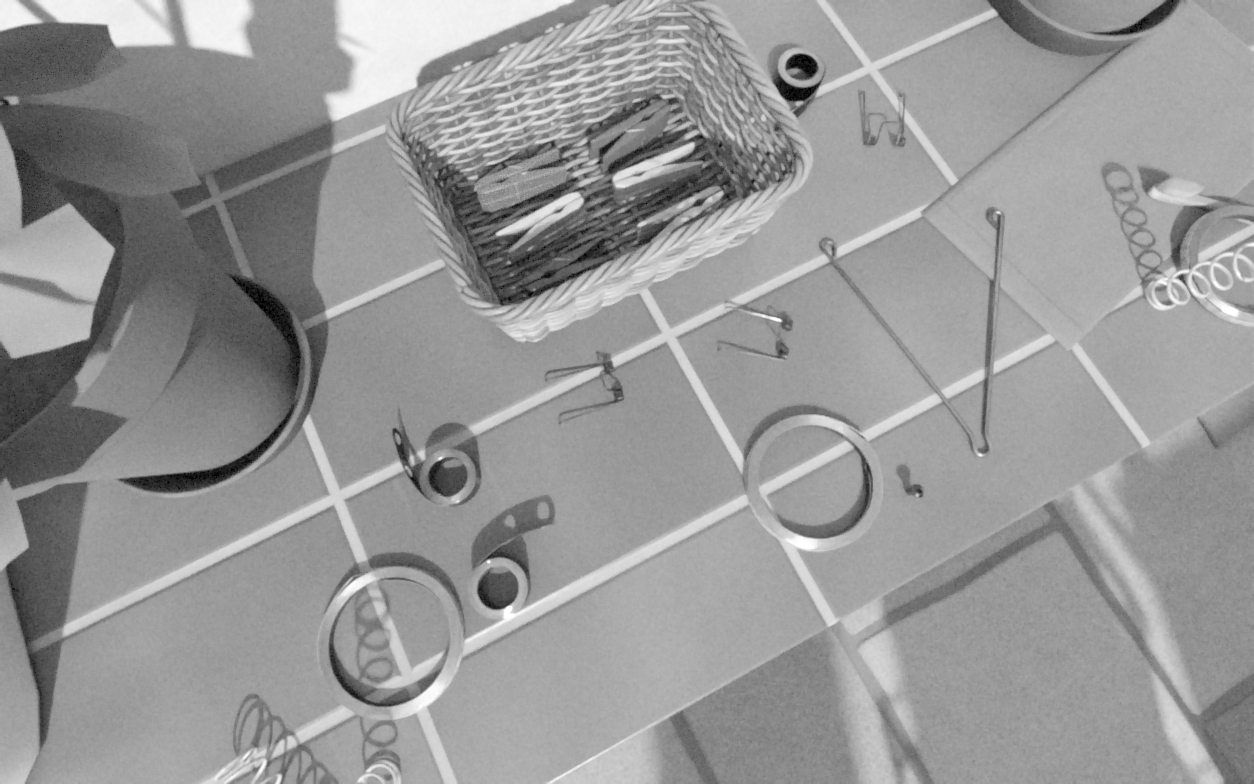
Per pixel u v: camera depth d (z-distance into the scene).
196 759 0.352
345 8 0.385
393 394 0.405
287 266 0.428
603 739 0.355
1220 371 0.410
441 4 0.415
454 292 0.423
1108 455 0.396
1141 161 0.447
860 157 0.450
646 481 0.391
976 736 1.116
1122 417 0.402
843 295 0.423
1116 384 0.407
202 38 0.360
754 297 0.423
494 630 0.369
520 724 0.357
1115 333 0.416
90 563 0.379
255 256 0.430
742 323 0.418
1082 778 1.099
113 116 0.194
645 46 0.406
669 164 0.421
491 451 0.396
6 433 0.240
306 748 0.354
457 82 0.362
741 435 0.399
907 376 0.409
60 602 0.373
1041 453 0.396
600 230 0.435
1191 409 0.403
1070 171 0.445
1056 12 0.450
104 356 0.219
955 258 0.430
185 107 0.394
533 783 0.349
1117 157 0.448
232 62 0.382
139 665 0.364
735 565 0.379
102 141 0.181
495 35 0.459
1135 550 1.196
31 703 0.349
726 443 0.398
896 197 0.442
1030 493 0.390
